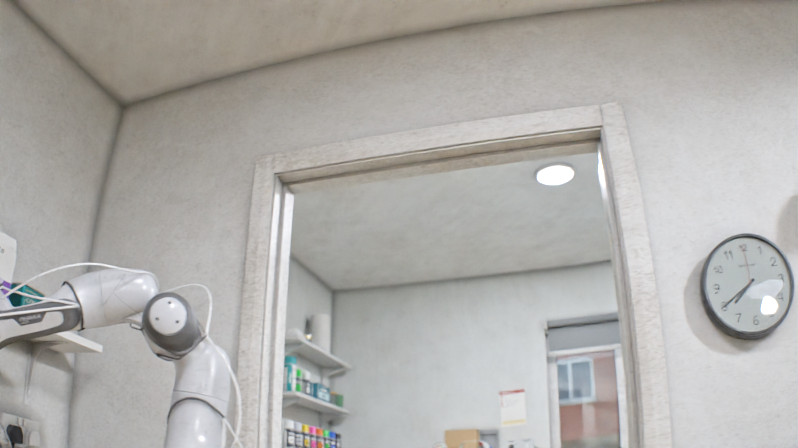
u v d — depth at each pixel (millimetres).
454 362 3595
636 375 1241
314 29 1774
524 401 3378
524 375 3440
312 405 3260
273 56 1886
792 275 1159
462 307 3717
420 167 1668
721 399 1151
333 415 3526
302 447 3035
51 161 1697
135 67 1891
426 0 1663
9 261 1344
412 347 3708
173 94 2018
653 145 1433
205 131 1892
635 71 1529
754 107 1382
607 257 3490
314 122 1768
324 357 3416
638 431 1224
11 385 1415
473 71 1678
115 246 1822
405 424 3527
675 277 1292
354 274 3725
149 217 1822
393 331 3785
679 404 1180
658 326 1251
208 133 1884
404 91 1718
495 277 3731
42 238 1632
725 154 1363
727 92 1423
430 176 2618
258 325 1548
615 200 1411
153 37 1761
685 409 1171
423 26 1766
